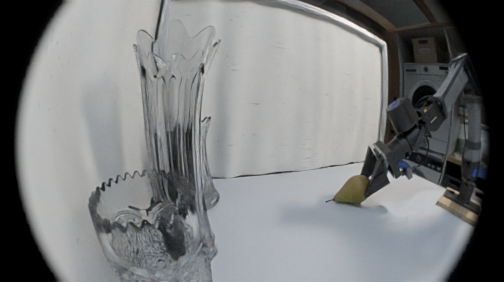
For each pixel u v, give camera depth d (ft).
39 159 0.197
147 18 0.928
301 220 1.154
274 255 0.841
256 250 0.880
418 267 0.496
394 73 4.426
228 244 0.918
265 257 0.827
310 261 0.778
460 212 0.683
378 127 2.409
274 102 1.827
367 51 2.052
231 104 1.683
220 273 0.704
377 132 2.423
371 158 1.324
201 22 1.415
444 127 2.939
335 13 6.675
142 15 0.835
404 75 4.197
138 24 0.823
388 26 4.246
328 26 1.771
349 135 2.221
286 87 1.831
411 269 0.511
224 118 1.710
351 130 2.211
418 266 0.503
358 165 2.266
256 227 1.086
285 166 2.058
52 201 0.229
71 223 0.291
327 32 1.788
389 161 1.018
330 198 1.435
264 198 1.460
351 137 2.242
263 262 0.791
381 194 1.416
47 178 0.223
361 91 2.180
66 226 0.263
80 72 0.394
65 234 0.248
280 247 0.902
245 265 0.768
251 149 1.889
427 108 0.897
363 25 5.896
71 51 0.295
